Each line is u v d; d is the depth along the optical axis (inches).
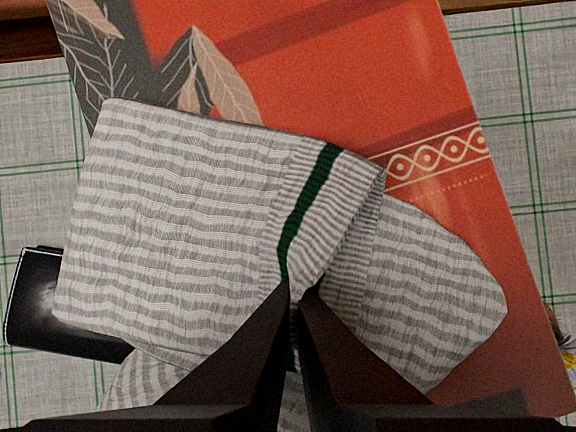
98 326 5.36
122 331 5.29
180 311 5.19
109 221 5.44
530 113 13.20
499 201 5.94
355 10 6.03
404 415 2.02
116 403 5.49
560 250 13.07
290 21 6.02
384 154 5.98
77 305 5.43
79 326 5.47
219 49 6.02
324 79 6.00
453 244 5.65
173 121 5.55
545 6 13.26
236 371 3.05
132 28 6.03
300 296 4.26
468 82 13.28
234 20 6.03
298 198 5.03
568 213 13.09
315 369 3.47
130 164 5.47
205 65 6.02
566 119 13.16
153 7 6.04
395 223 5.76
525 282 5.90
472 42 13.30
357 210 4.61
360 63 6.01
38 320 12.55
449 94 5.99
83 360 13.44
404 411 2.22
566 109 13.17
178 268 5.32
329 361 3.17
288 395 5.31
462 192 5.96
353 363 3.15
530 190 13.14
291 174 5.28
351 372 3.04
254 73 6.01
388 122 5.99
